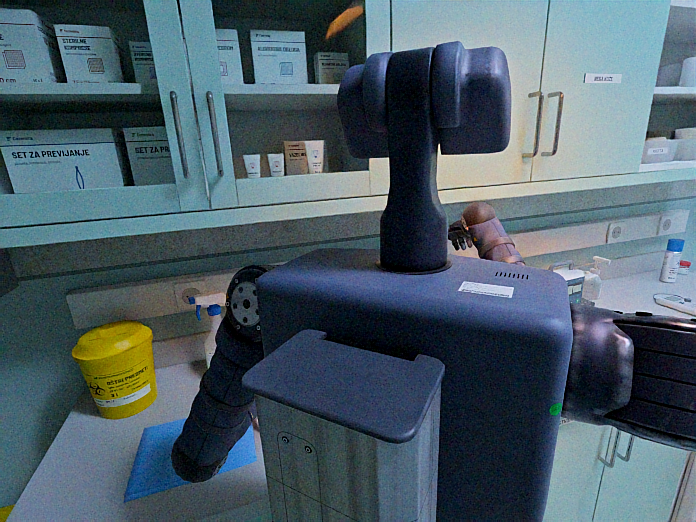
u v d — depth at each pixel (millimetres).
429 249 347
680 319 297
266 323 379
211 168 697
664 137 1151
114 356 817
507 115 333
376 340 316
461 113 330
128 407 874
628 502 1174
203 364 1095
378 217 1194
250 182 726
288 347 298
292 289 350
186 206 701
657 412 280
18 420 1017
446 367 290
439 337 285
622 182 1046
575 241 1437
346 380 251
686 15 1063
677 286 1492
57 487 700
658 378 285
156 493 677
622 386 292
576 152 962
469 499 315
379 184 813
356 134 385
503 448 285
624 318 316
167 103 646
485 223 773
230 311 507
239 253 1083
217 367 533
